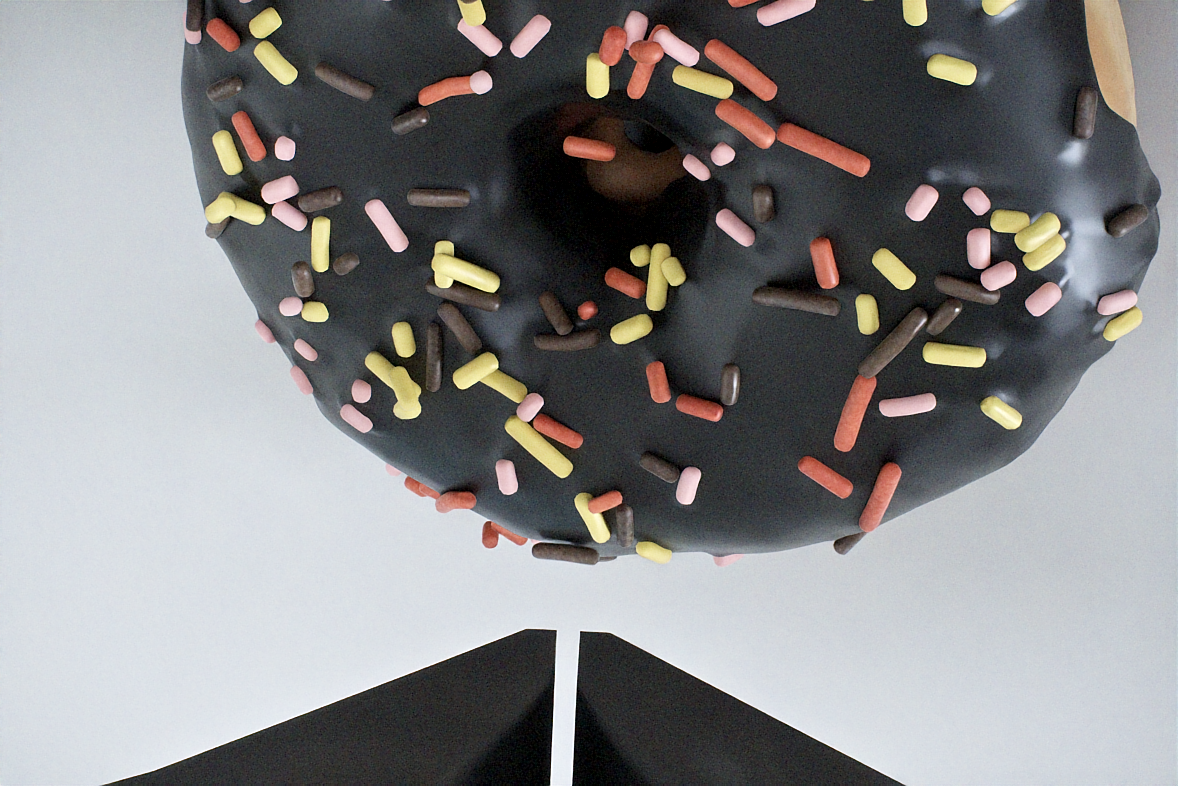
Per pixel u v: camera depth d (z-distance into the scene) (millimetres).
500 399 216
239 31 204
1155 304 223
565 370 213
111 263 267
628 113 200
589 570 267
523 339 213
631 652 108
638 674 102
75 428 284
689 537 219
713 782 80
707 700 96
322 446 271
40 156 262
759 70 187
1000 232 190
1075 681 252
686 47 186
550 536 227
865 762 269
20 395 284
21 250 271
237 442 275
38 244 269
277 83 205
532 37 192
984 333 195
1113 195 192
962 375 198
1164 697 249
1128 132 192
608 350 211
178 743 310
